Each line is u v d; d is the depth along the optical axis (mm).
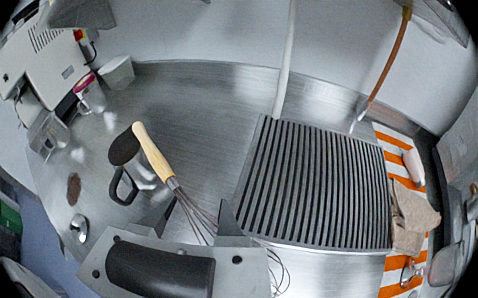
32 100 320
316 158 271
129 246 69
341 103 394
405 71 229
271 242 197
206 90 445
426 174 250
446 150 193
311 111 388
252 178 253
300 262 202
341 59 312
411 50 176
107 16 309
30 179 423
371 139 333
